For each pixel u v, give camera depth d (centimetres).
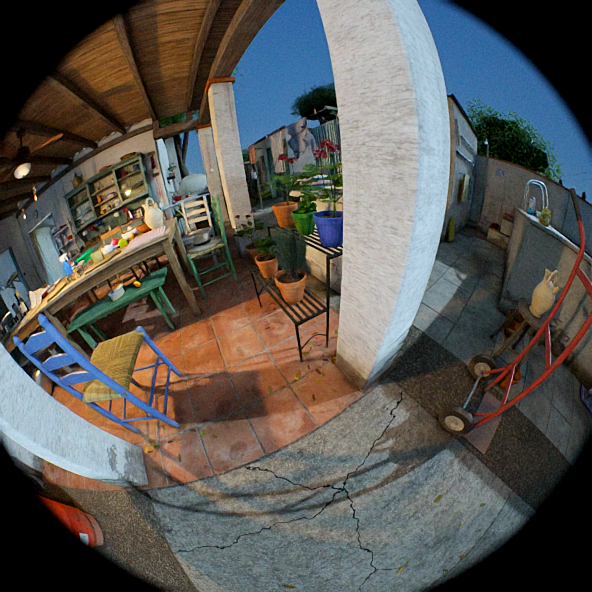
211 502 39.3
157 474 44.7
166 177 323.0
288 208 102.4
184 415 76.8
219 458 59.2
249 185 690.3
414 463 46.8
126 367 53.6
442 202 38.6
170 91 117.6
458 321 107.1
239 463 58.0
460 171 173.2
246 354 111.8
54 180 98.2
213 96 109.2
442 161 30.4
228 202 191.3
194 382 95.5
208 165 278.3
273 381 95.2
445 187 36.4
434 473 38.8
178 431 68.4
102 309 91.9
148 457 51.3
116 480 24.7
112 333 132.9
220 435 69.4
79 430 24.0
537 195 107.2
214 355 112.2
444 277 153.7
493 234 211.1
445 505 22.3
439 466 40.6
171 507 31.2
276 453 62.6
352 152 39.1
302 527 31.5
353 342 76.9
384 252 45.8
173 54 47.2
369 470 50.4
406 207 34.4
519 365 53.8
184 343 121.8
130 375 52.3
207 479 49.2
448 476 34.2
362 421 70.8
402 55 11.4
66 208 149.9
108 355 58.4
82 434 24.2
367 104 26.9
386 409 73.1
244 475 53.1
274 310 143.9
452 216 213.5
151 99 113.9
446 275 156.1
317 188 63.5
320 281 169.6
